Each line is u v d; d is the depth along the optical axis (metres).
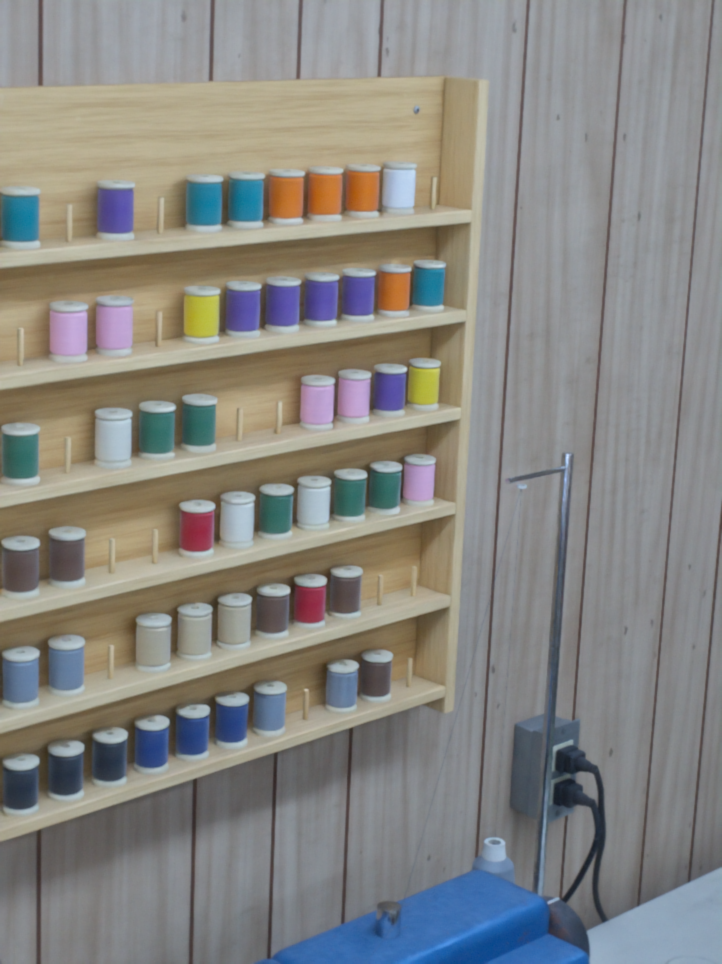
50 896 1.846
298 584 1.935
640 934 2.387
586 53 2.119
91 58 1.685
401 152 1.943
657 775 2.491
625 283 2.245
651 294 2.282
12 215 1.612
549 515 2.237
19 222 1.614
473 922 1.884
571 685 2.330
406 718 2.140
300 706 2.005
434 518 2.018
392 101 1.920
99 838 1.873
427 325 1.951
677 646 2.463
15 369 1.642
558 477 2.234
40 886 1.836
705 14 2.244
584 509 2.278
